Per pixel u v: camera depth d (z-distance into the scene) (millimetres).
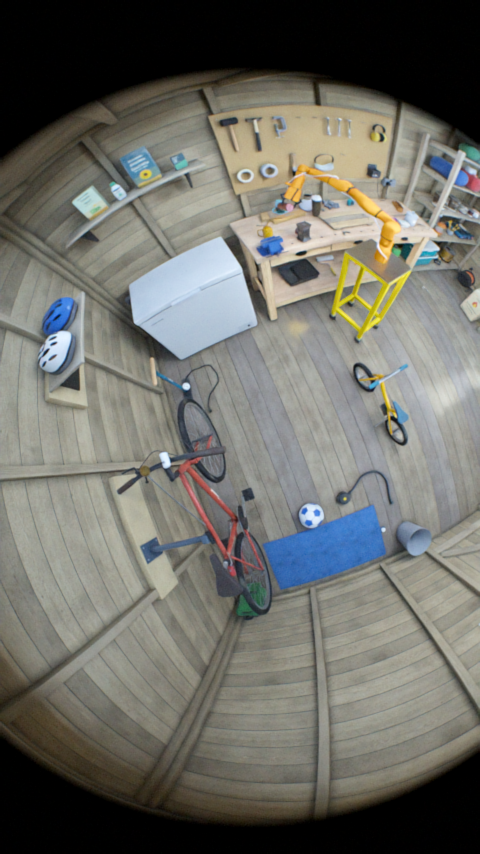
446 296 1622
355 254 1016
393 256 960
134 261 1292
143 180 546
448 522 1623
